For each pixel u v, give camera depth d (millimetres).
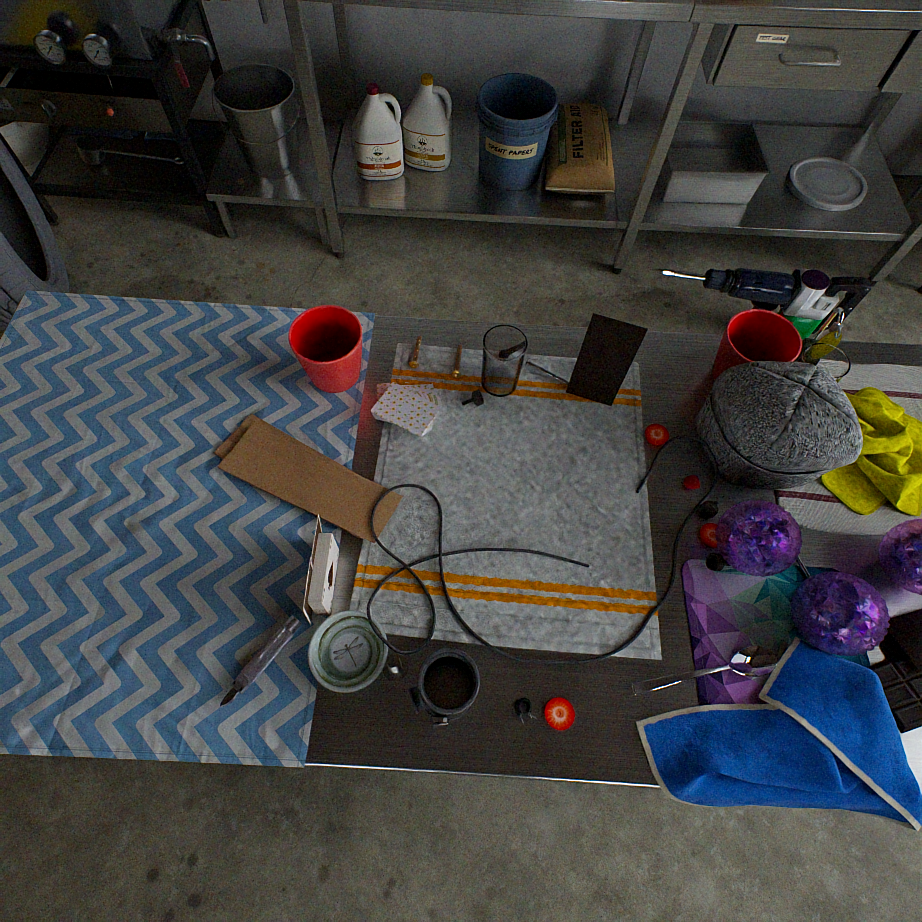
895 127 2387
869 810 731
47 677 718
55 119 1924
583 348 836
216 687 716
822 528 835
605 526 825
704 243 2340
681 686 731
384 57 2245
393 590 774
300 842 1373
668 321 2146
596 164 2027
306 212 2368
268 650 718
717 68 1615
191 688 715
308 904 1320
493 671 734
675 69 2231
